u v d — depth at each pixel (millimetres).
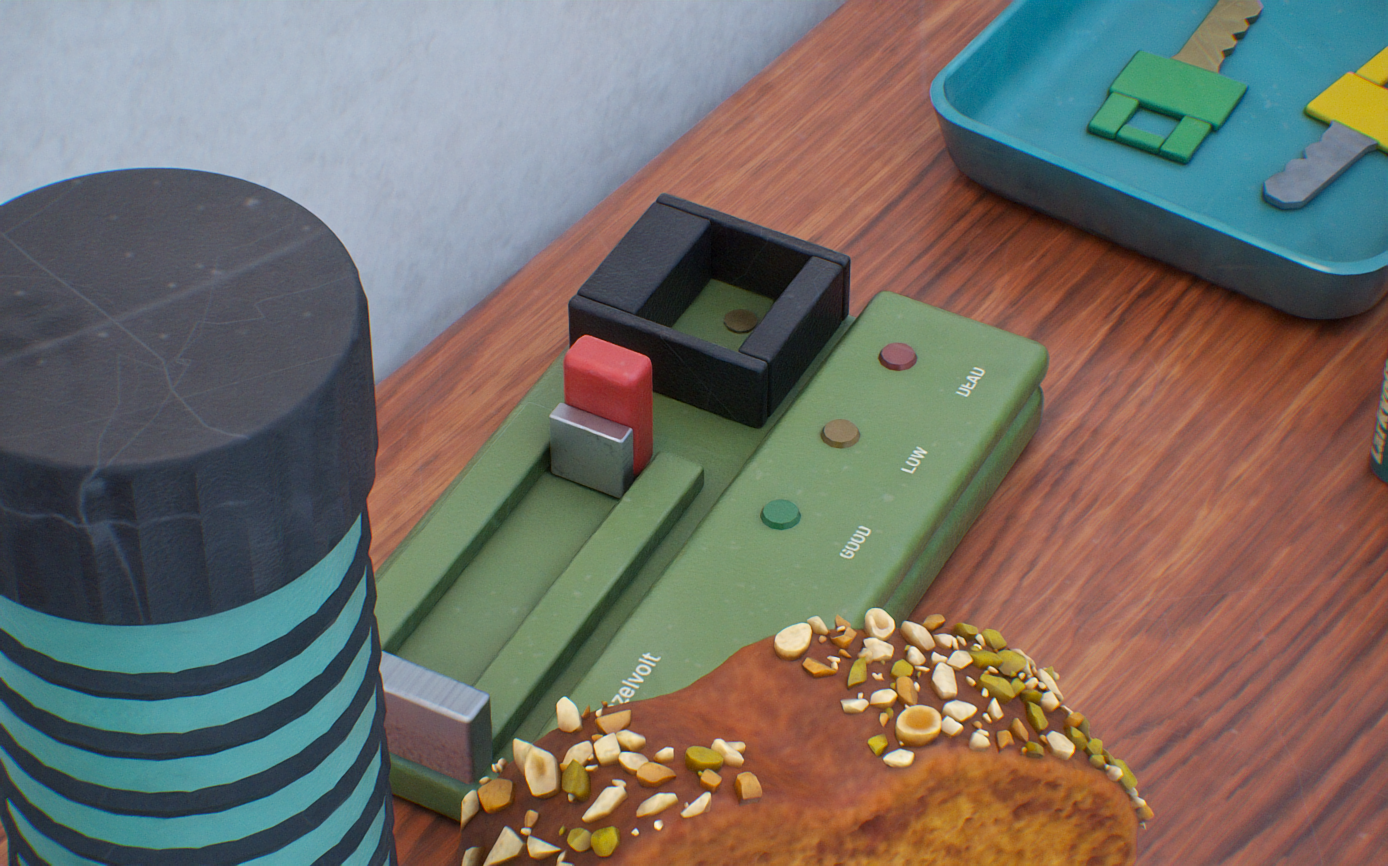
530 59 694
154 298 376
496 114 693
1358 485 644
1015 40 714
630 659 586
